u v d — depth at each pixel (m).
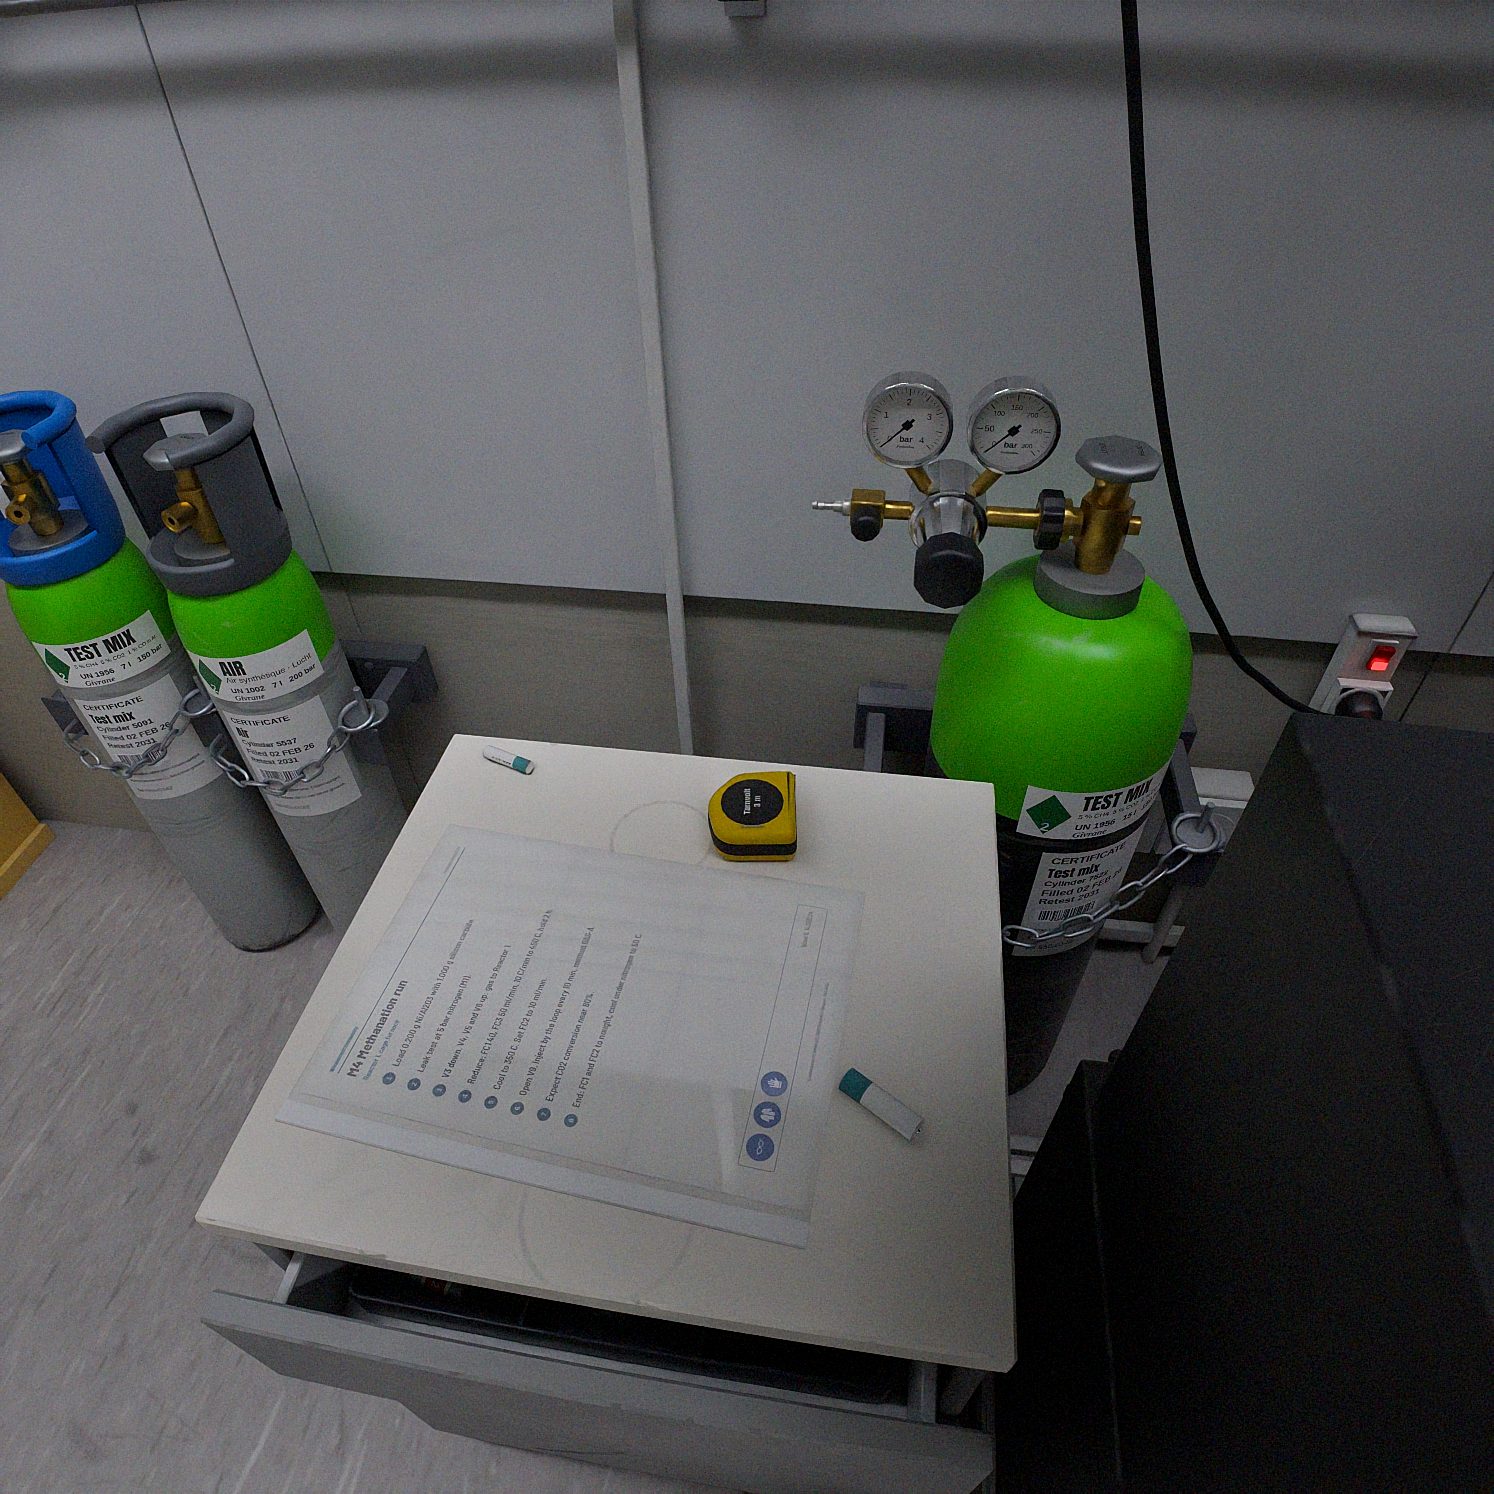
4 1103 1.116
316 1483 0.836
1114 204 0.666
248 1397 0.888
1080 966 0.938
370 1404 0.885
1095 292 0.709
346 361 0.843
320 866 1.097
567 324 0.790
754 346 0.780
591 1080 0.538
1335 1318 0.275
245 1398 0.887
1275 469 0.779
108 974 1.254
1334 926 0.309
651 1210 0.483
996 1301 0.449
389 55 0.669
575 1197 0.491
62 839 1.438
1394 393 0.721
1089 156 0.648
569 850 0.665
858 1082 0.520
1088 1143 0.570
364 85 0.685
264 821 1.174
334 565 1.008
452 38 0.656
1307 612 0.866
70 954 1.279
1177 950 0.466
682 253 0.737
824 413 0.810
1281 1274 0.313
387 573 1.005
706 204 0.710
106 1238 0.999
